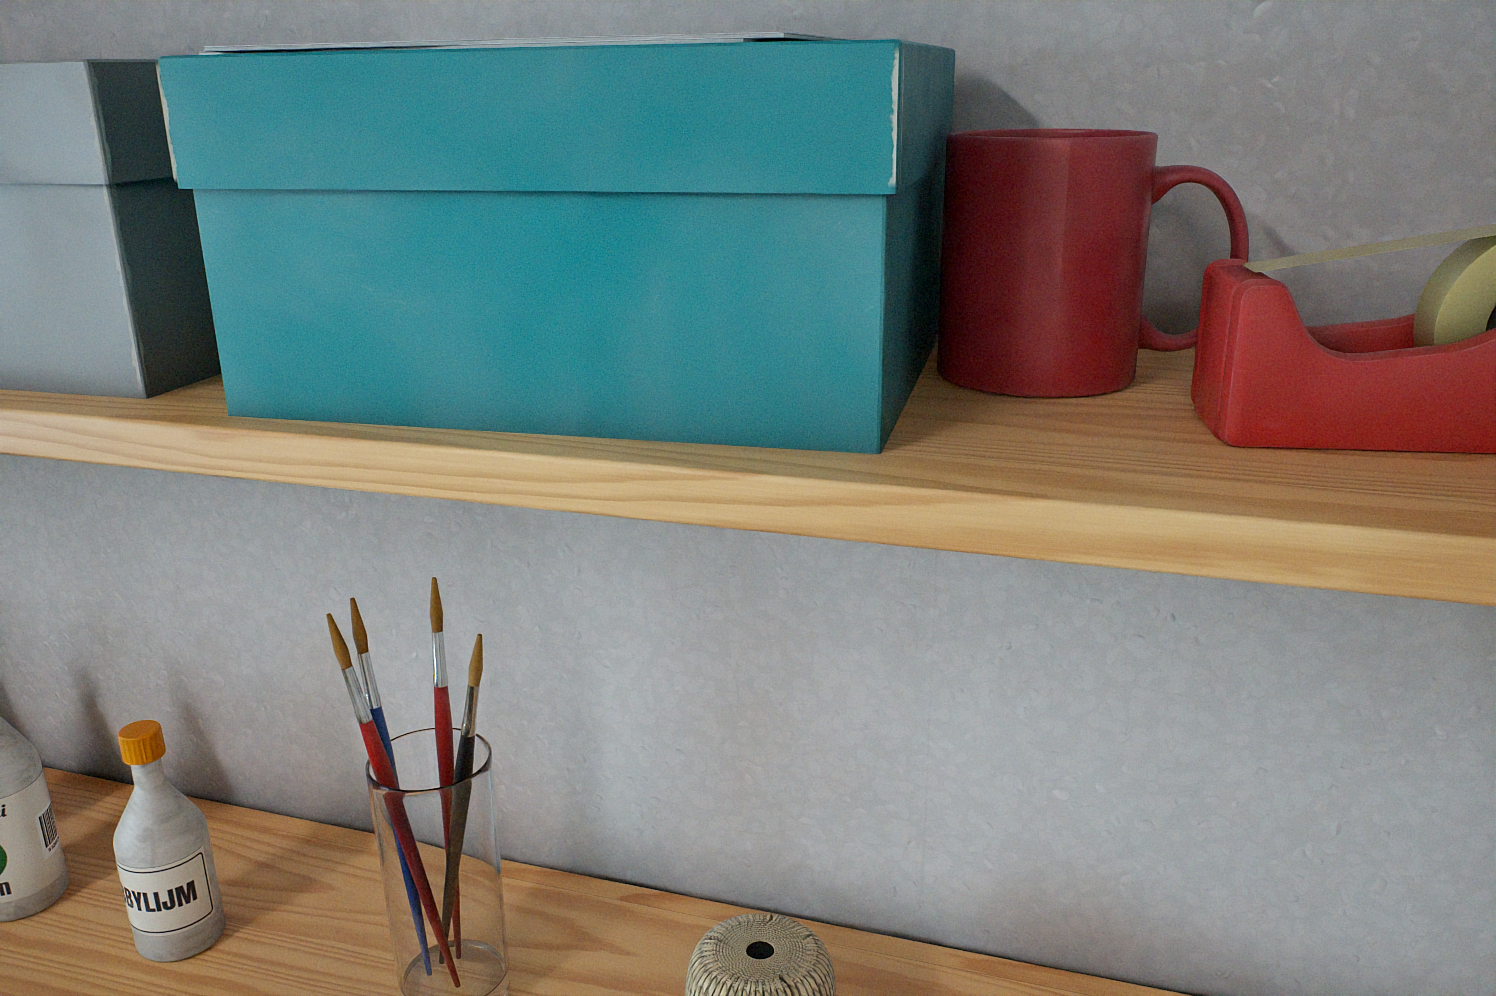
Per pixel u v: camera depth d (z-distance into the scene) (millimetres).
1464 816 602
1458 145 511
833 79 373
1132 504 362
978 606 646
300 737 832
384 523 751
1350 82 516
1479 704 582
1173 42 532
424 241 428
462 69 401
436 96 406
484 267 426
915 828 703
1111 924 683
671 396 424
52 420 481
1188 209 552
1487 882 609
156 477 796
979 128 569
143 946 707
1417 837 613
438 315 436
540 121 400
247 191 438
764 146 385
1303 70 520
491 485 427
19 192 483
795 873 739
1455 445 401
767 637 692
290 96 419
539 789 781
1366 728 603
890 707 682
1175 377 510
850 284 396
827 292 399
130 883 691
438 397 447
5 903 739
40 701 903
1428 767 600
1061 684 646
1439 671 583
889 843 711
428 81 405
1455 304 405
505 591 739
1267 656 607
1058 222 455
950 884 707
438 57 401
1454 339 409
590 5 607
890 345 418
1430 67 506
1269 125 531
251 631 814
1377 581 344
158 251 498
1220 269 430
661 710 731
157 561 820
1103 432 434
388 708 798
